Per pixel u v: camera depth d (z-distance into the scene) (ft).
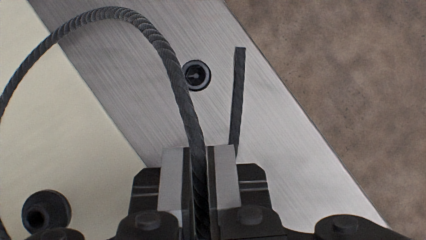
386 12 3.695
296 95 3.679
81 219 0.966
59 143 0.967
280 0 3.686
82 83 0.970
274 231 0.505
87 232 0.966
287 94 0.984
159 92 0.981
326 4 3.690
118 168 0.968
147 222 0.509
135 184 0.612
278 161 0.982
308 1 3.688
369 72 3.688
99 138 0.969
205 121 0.981
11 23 0.969
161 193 0.567
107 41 0.981
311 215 0.982
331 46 3.687
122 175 0.968
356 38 3.690
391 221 3.677
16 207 0.965
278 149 0.982
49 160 0.967
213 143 0.981
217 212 0.545
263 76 0.984
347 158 3.678
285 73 3.680
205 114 0.981
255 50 0.984
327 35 3.687
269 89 0.984
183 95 0.647
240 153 0.981
